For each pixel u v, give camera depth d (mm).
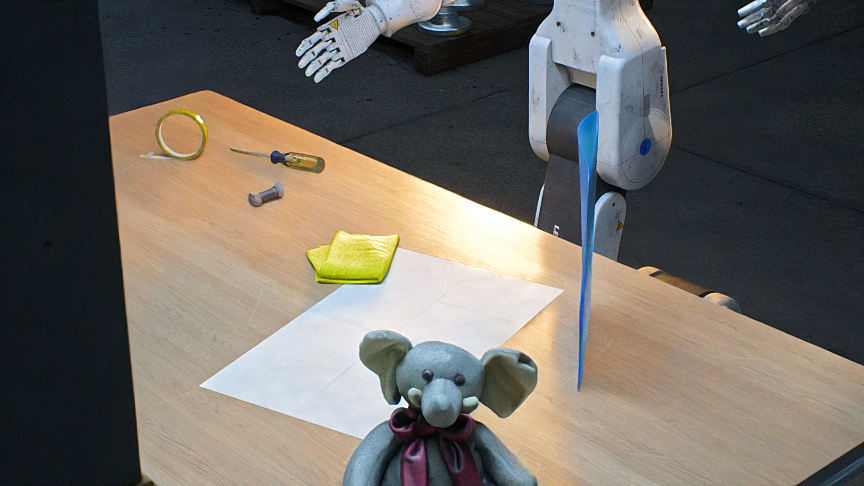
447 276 2345
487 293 2295
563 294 2293
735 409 2005
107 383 583
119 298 574
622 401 2022
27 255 542
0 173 525
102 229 560
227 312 2243
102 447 591
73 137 539
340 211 2559
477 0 5943
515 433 1953
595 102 2664
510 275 2349
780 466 1887
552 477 1866
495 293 2295
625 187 2666
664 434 1951
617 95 2570
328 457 1905
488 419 1983
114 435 593
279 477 1866
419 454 1741
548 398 2029
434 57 5562
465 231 2489
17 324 548
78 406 577
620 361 2115
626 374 2084
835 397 2031
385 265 2343
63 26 523
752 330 2194
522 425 1970
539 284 2321
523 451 1916
